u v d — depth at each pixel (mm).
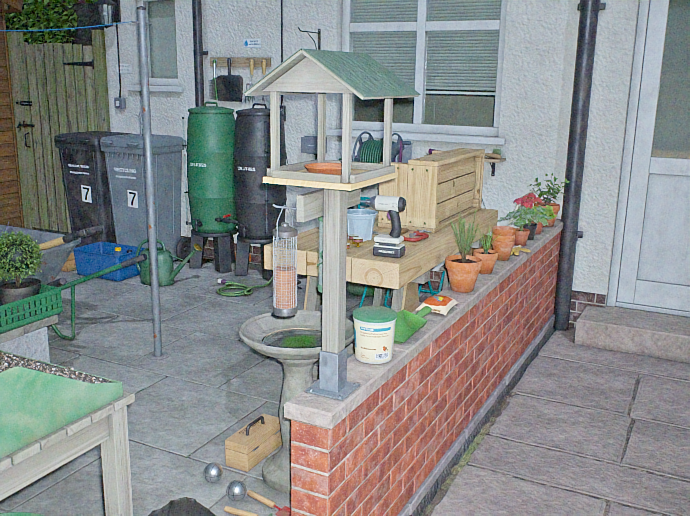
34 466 1491
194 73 5800
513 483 2998
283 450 2790
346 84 1745
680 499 2900
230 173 5596
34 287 3270
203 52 5779
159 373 3793
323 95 2100
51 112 6644
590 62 4413
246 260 5626
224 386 3644
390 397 2381
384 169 1991
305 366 2678
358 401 2120
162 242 5330
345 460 2130
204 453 2996
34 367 1746
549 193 4456
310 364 2681
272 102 1890
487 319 3361
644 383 4009
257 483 2782
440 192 3406
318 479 2050
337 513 2116
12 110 6915
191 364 3914
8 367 1751
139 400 3472
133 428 3197
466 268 3046
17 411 1425
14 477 1450
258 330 2775
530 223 4140
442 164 3292
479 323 3234
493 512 2799
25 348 3236
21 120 6844
